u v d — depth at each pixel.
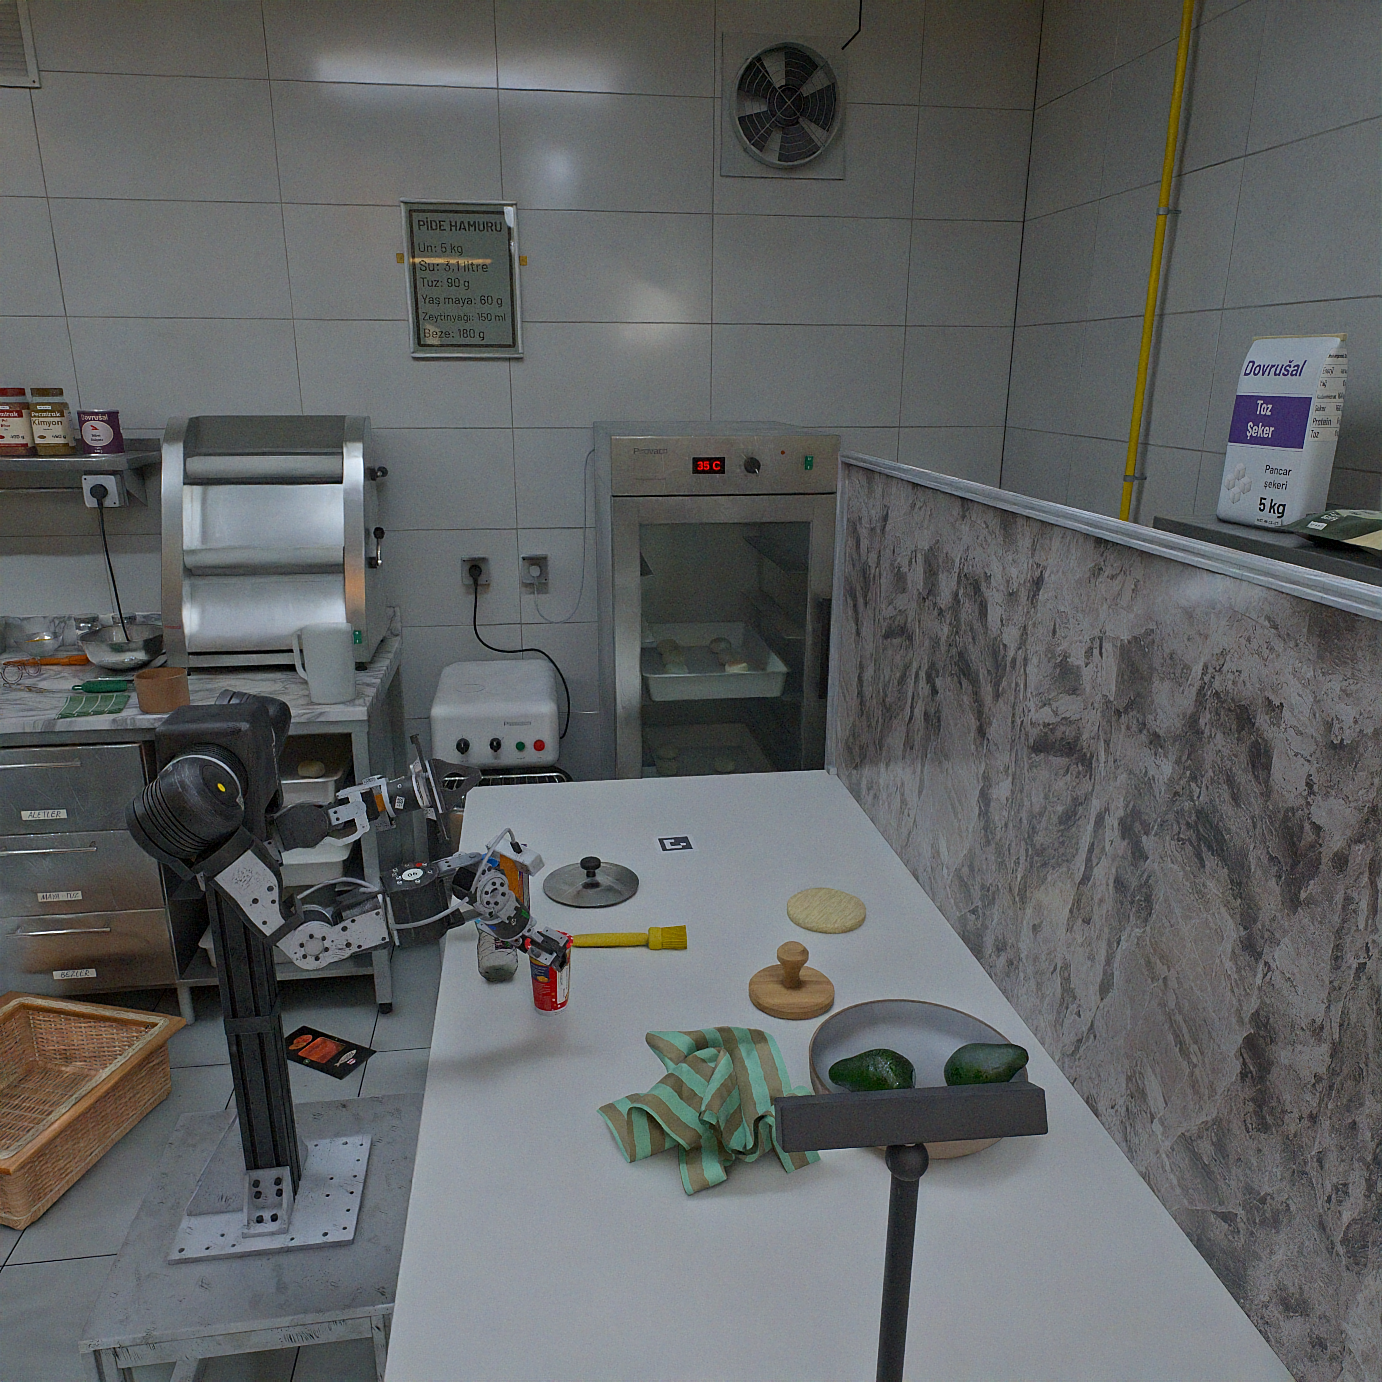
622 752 2.739
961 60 3.052
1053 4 2.982
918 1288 1.102
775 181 3.078
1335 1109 0.940
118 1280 1.460
